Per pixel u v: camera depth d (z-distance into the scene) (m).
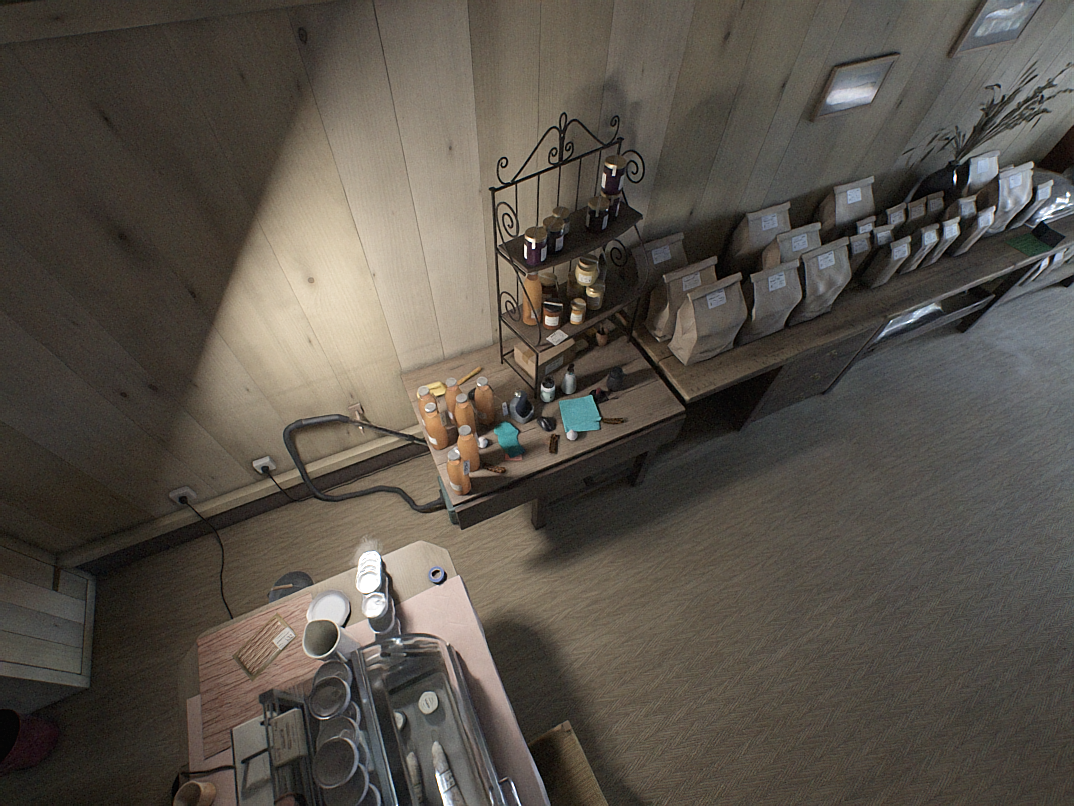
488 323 2.467
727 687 2.297
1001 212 2.963
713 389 2.401
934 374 3.444
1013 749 2.154
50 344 1.635
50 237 1.410
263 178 1.530
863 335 2.782
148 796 2.060
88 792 2.068
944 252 3.030
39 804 2.045
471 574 2.613
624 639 2.421
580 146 1.926
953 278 2.883
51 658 2.155
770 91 2.121
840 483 2.934
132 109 1.276
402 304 2.142
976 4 2.248
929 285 2.845
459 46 1.486
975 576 2.604
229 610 2.499
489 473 2.121
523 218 2.070
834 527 2.769
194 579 2.598
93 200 1.387
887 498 2.875
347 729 1.067
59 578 2.357
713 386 2.396
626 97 1.850
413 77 1.496
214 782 1.518
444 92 1.566
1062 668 2.343
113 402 1.900
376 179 1.683
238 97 1.350
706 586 2.574
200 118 1.350
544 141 1.844
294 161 1.531
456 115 1.635
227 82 1.316
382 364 2.366
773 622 2.468
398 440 2.804
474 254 2.103
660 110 1.957
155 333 1.761
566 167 1.971
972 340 3.641
